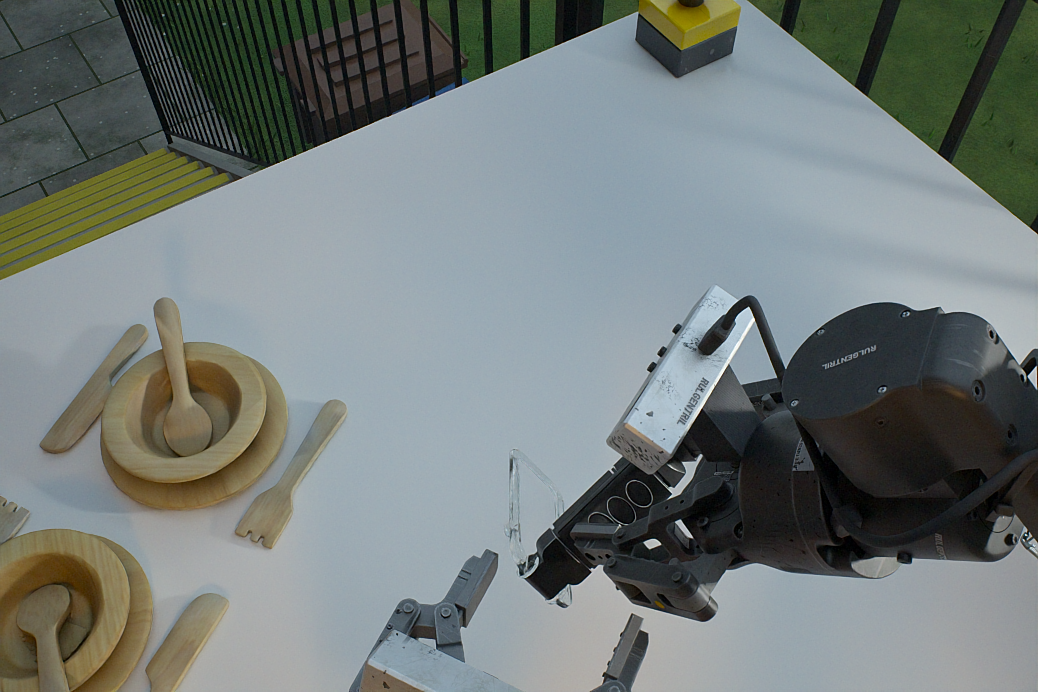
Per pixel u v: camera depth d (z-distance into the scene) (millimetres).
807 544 437
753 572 688
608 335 802
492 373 783
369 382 779
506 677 649
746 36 1010
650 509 513
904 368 362
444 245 858
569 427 754
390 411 764
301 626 670
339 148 925
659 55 982
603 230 865
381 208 883
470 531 707
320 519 714
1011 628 664
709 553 477
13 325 814
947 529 394
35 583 671
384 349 797
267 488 728
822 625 666
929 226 864
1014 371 367
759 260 845
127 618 644
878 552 430
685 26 935
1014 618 668
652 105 954
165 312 750
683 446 566
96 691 634
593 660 655
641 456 442
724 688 644
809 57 991
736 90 965
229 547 702
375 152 922
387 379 781
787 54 994
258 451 731
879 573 443
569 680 648
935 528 357
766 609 673
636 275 837
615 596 679
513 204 884
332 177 905
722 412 457
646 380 463
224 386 749
